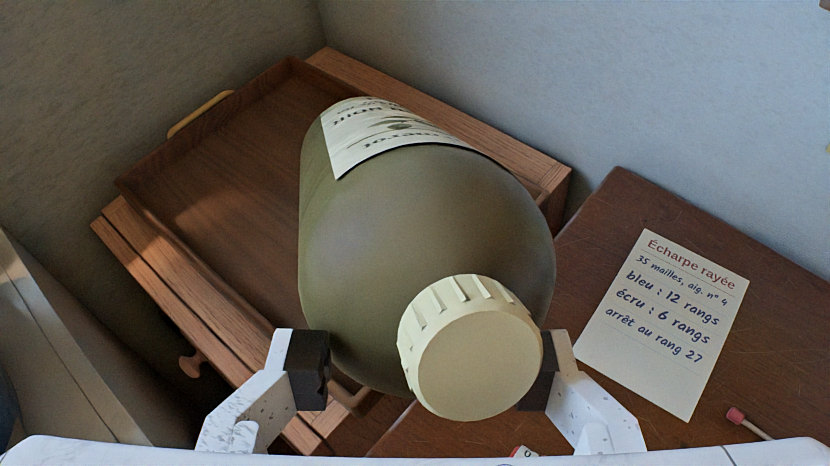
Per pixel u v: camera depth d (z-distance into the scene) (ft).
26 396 1.295
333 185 0.560
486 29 1.855
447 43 2.037
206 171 2.077
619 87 1.640
